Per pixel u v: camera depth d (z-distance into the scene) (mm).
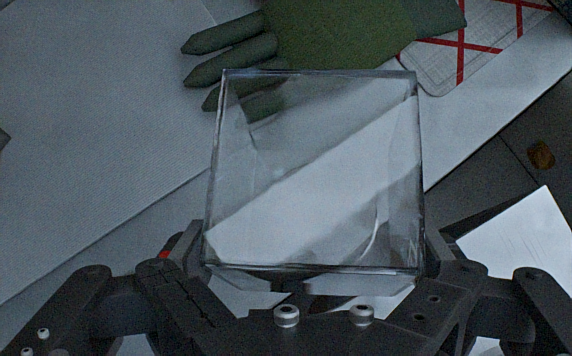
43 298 342
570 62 340
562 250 489
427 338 82
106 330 125
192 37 352
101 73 373
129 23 381
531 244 495
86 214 348
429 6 338
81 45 382
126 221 346
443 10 338
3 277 344
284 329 101
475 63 345
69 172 357
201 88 360
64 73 378
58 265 342
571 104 1176
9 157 366
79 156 359
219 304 101
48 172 359
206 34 352
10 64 388
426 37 345
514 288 116
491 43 347
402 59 352
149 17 380
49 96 375
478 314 120
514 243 498
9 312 342
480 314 120
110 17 385
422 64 349
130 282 130
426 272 143
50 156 362
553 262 487
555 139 1161
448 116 340
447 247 140
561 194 1128
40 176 359
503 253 497
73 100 371
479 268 123
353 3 339
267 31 351
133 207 345
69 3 394
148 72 368
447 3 339
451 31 342
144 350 326
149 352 325
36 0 401
